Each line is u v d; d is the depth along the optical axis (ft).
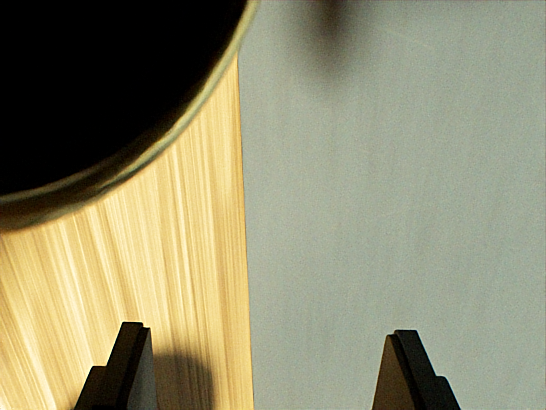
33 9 0.302
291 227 0.875
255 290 1.010
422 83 0.635
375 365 0.915
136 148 0.221
